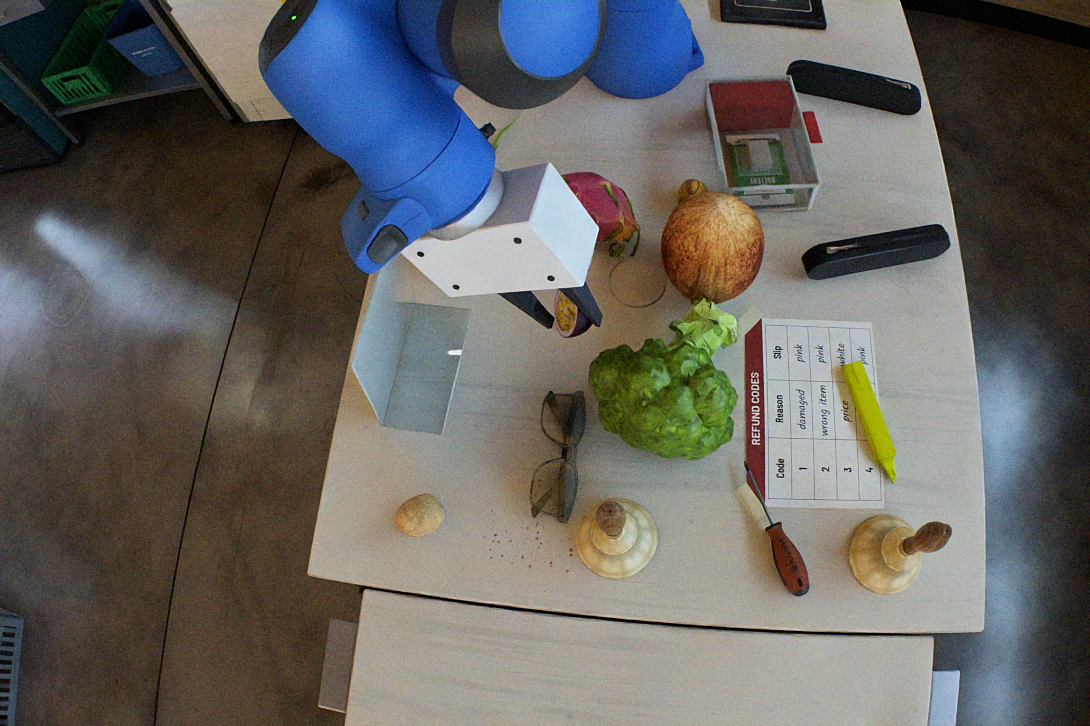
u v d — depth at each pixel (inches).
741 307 29.89
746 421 28.10
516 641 26.20
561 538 27.43
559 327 26.03
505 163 34.27
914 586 24.76
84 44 91.47
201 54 67.41
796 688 24.12
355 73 14.98
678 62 33.73
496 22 13.03
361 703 25.98
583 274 21.03
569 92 35.47
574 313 24.88
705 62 35.18
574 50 14.01
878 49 34.35
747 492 27.02
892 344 28.37
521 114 35.32
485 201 19.29
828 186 31.51
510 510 28.09
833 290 29.61
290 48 14.14
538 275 21.11
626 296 30.78
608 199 29.62
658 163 33.11
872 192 31.12
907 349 28.19
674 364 23.99
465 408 29.90
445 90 17.49
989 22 78.84
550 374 29.95
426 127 16.92
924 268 29.40
